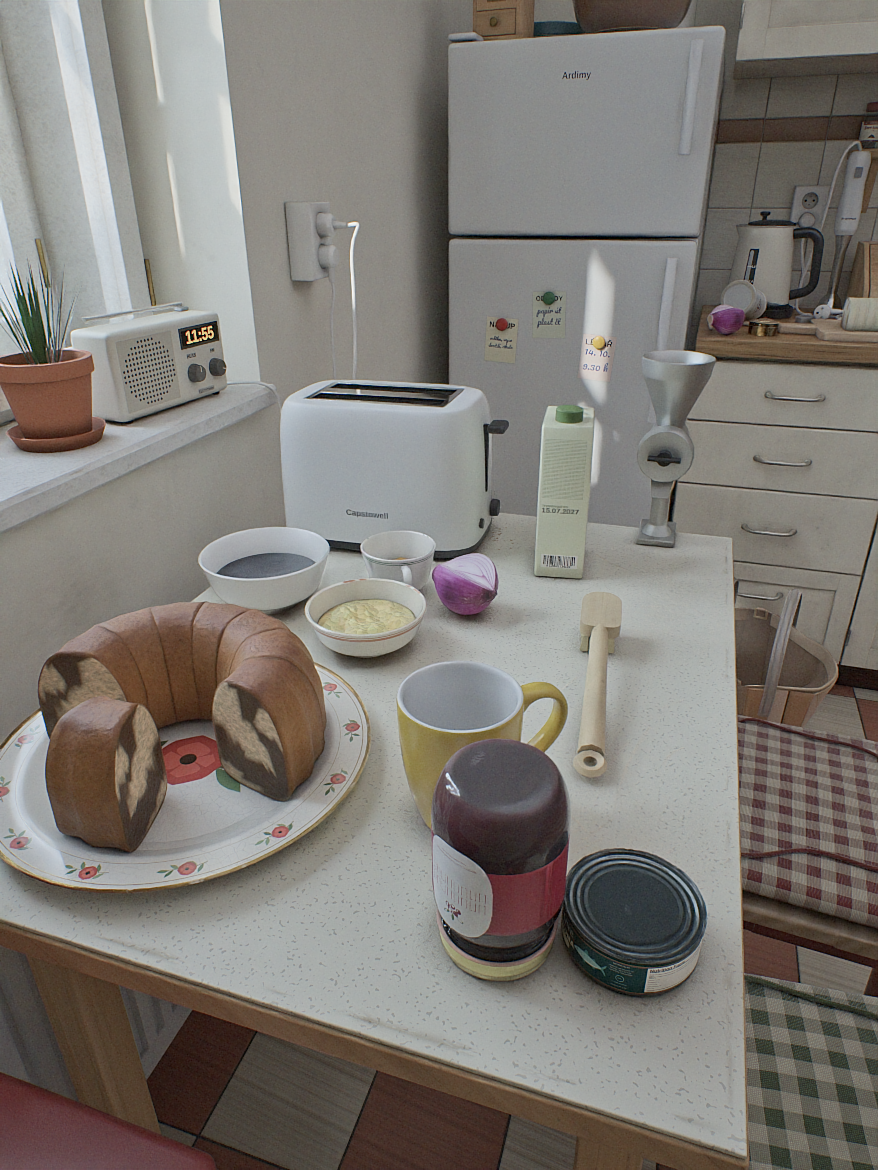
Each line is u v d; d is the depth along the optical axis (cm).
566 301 174.9
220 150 111.5
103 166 109.6
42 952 50.5
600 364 178.4
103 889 50.1
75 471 86.1
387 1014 44.6
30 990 78.3
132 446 94.4
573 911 47.0
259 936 49.4
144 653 63.2
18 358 94.0
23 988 77.3
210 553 88.8
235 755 59.6
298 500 101.0
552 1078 41.3
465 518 97.1
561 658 78.4
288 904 51.6
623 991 45.1
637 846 55.8
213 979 46.7
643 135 156.8
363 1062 44.5
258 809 58.5
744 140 202.3
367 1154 106.4
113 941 49.2
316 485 98.9
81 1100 76.2
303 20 123.3
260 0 111.8
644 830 57.2
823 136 196.9
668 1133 39.0
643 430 181.9
